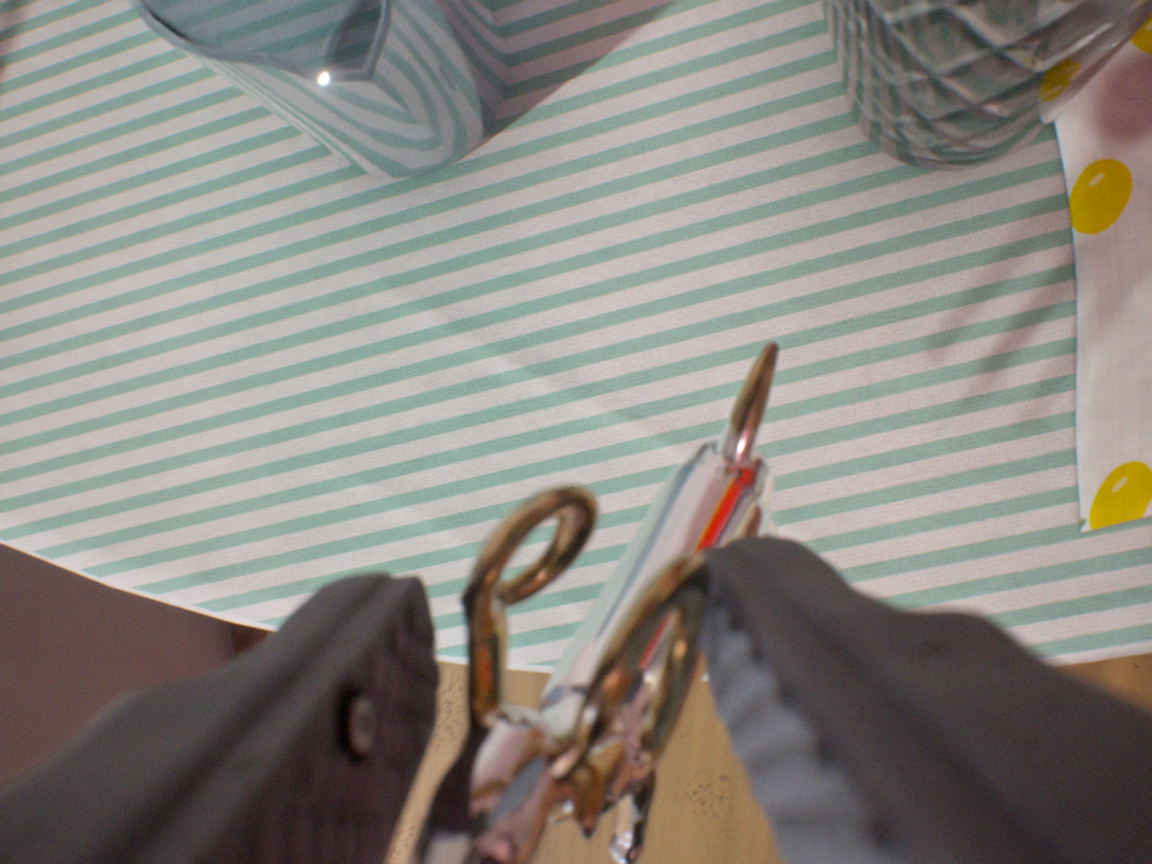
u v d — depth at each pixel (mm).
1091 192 226
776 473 239
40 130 293
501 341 257
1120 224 225
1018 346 229
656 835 279
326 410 266
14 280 292
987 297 231
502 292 257
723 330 244
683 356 246
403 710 79
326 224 270
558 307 254
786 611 65
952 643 53
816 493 236
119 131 287
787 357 240
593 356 251
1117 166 225
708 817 276
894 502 232
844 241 239
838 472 236
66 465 283
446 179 263
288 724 52
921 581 230
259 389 271
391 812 71
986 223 232
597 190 254
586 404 250
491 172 260
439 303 261
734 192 246
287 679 60
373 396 264
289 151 274
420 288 263
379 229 266
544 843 285
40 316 289
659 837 278
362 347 265
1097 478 222
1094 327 224
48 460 285
